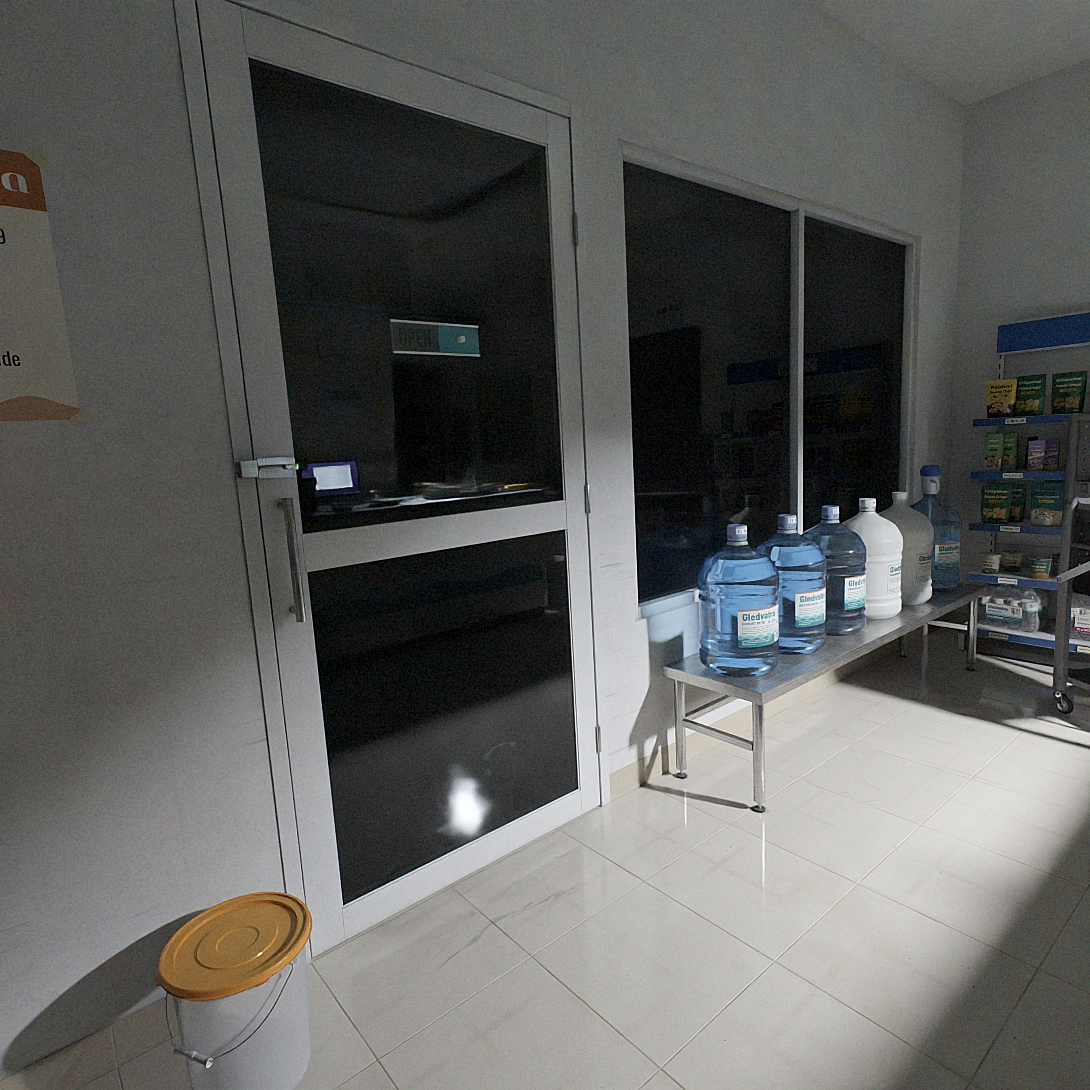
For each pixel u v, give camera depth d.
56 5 1.235
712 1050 1.392
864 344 3.334
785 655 2.471
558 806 2.191
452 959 1.673
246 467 1.466
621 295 2.183
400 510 1.755
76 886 1.363
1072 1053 1.351
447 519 1.839
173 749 1.453
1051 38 3.088
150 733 1.423
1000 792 2.279
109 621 1.360
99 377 1.317
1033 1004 1.464
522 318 1.952
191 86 1.372
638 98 2.160
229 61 1.417
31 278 1.239
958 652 3.647
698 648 2.594
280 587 1.568
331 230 1.584
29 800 1.302
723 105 2.425
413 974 1.633
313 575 1.623
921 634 3.913
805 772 2.474
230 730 1.524
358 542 1.681
